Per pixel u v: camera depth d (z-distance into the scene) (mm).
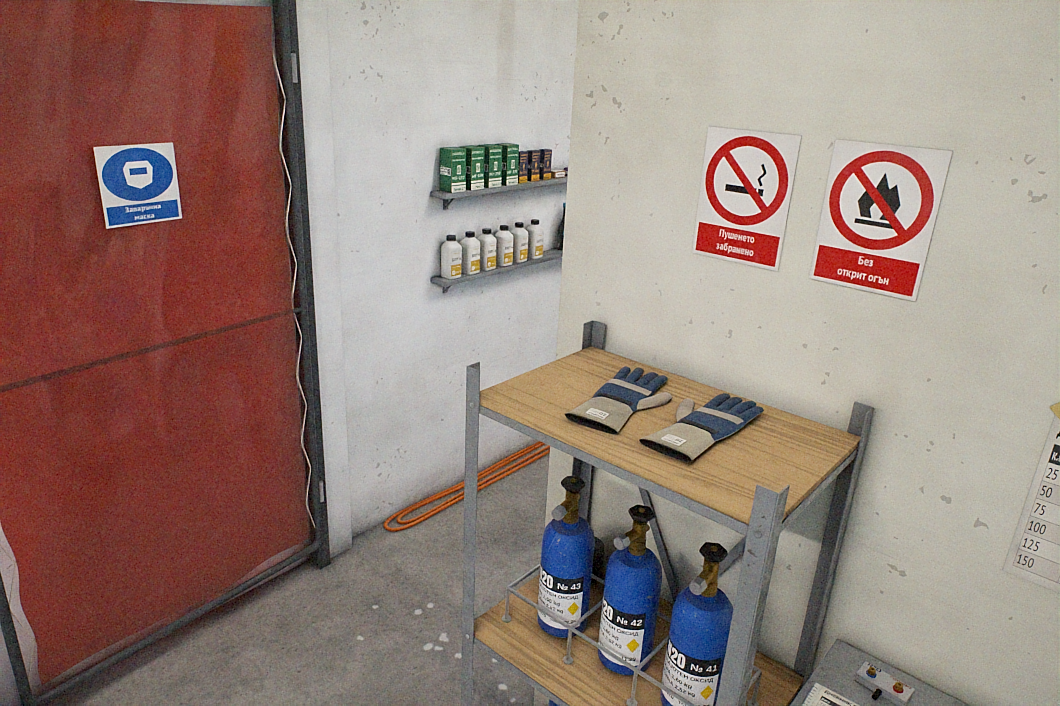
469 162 2843
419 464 3204
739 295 1446
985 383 1197
